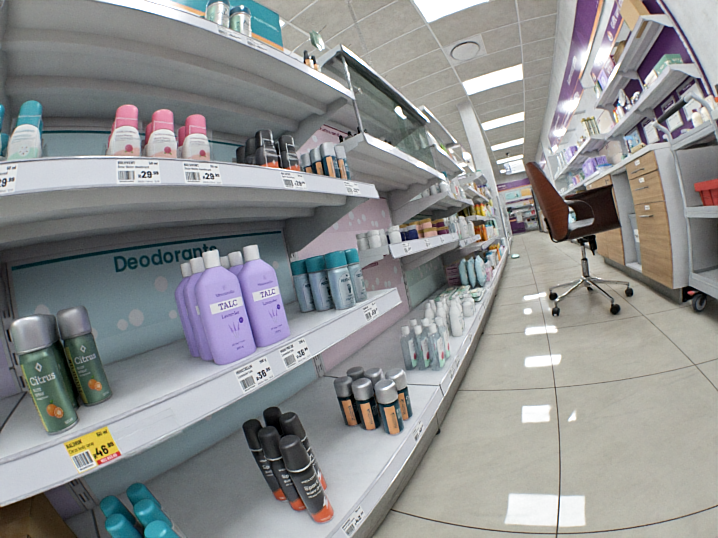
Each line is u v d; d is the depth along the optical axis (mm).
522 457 541
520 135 7080
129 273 506
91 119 404
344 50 732
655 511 183
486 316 1691
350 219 1332
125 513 172
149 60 336
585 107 2723
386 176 1324
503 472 516
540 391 798
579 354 919
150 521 169
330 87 657
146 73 383
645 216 1048
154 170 269
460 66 3478
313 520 335
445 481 551
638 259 1429
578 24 1671
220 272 370
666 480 225
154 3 228
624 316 1043
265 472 382
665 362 571
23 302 270
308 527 322
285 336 452
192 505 354
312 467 342
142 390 271
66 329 208
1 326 214
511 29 2492
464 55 3129
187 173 310
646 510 201
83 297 400
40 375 138
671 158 764
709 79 435
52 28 131
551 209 1337
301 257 1020
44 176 148
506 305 1924
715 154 565
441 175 1436
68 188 173
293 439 341
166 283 587
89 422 172
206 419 599
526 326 1418
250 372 353
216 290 356
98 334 417
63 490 217
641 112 1250
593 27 1424
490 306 1897
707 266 707
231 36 369
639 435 393
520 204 12923
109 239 466
